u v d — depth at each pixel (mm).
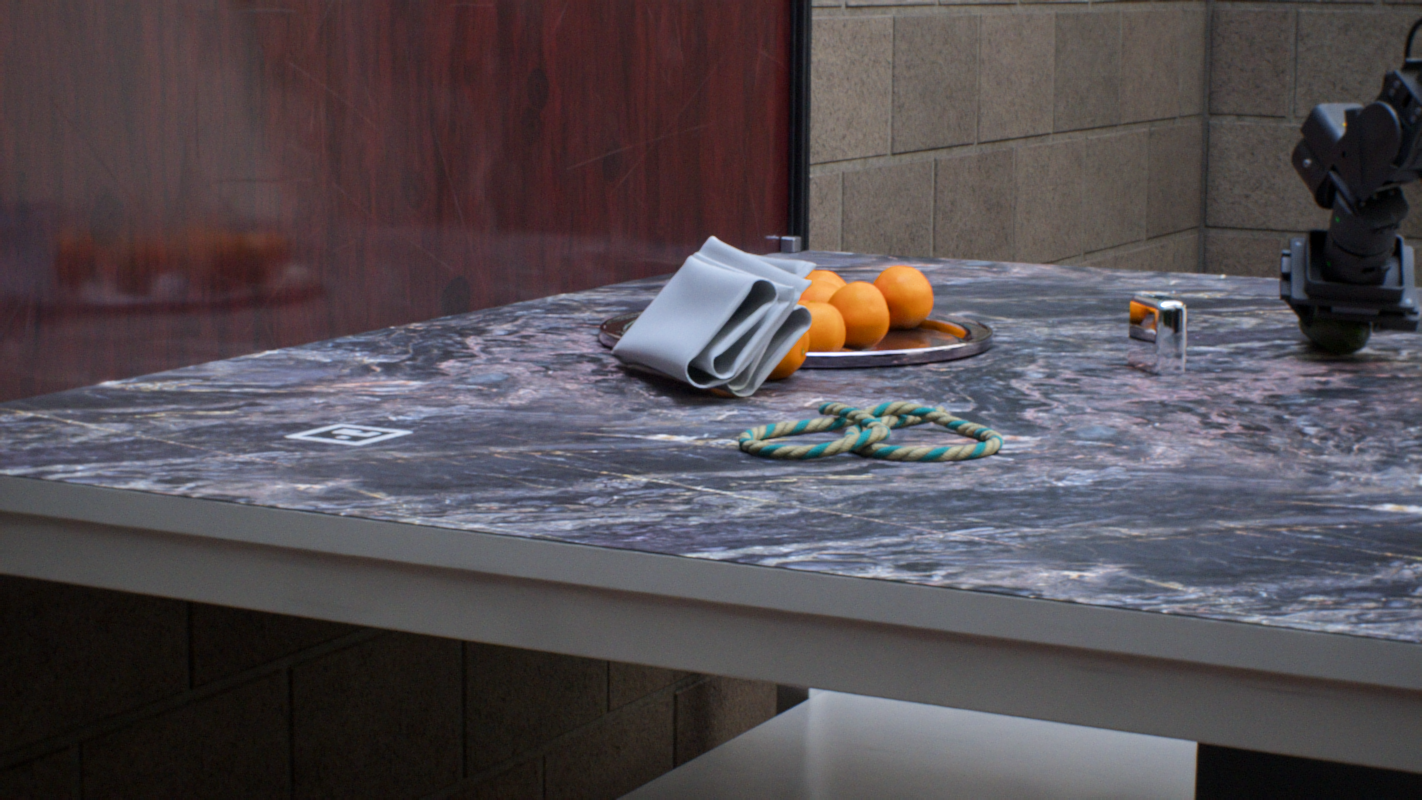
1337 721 1427
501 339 2501
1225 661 1441
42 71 2129
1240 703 1451
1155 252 4730
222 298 2351
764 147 3232
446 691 2874
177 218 2289
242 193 2364
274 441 1956
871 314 2404
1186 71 4800
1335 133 2327
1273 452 1941
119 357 2238
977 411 2112
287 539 1719
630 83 2941
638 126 2964
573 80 2836
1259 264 4893
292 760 2647
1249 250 4899
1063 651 1494
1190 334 2572
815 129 3532
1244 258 4905
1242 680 1449
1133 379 2285
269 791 2615
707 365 2127
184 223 2298
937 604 1515
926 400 2165
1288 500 1764
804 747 3124
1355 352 2459
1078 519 1699
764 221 3247
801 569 1553
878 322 2408
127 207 2231
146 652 2437
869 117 3672
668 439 1977
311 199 2453
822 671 1566
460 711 2907
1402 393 2220
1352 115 2275
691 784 2978
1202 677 1459
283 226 2419
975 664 1520
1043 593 1496
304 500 1741
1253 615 1447
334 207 2485
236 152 2352
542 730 3051
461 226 2672
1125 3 4511
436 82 2614
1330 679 1417
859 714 3264
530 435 1989
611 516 1698
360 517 1692
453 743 2894
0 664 2271
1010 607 1495
